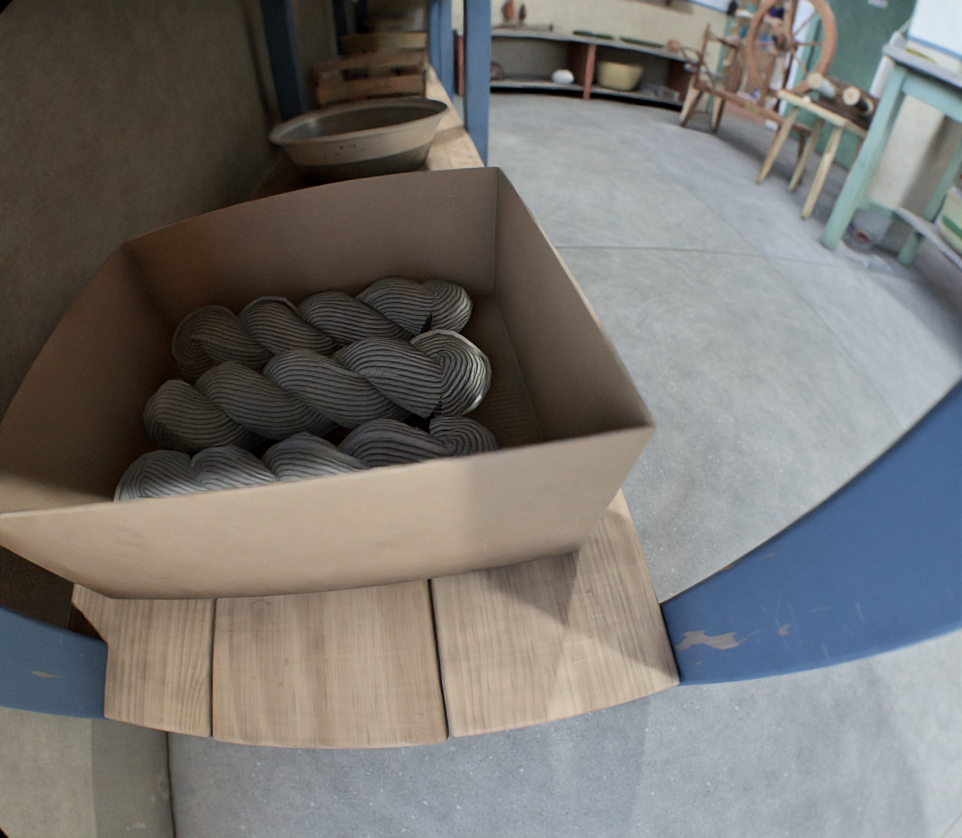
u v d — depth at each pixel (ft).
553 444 0.453
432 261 1.208
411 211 1.057
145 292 0.982
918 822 0.569
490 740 1.081
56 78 0.546
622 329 2.275
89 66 0.666
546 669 0.690
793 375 2.118
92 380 0.742
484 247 1.204
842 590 0.322
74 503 0.632
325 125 2.219
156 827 0.657
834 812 0.750
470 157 2.315
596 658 0.701
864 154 2.514
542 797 0.959
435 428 0.824
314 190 0.934
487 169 0.995
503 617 0.753
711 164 4.807
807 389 2.052
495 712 0.640
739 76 5.079
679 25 6.537
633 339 2.225
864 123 2.830
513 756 1.048
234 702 0.604
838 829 0.697
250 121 2.167
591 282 2.556
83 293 0.699
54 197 0.714
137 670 0.601
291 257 1.078
